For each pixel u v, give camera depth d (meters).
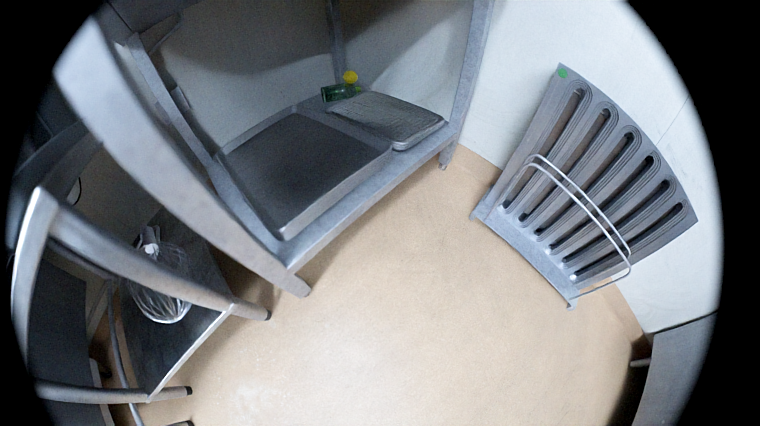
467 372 0.410
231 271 0.567
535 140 0.324
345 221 0.404
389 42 0.480
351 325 0.487
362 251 0.577
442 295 0.508
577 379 0.321
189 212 0.147
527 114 0.372
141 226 0.411
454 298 0.502
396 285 0.528
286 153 0.457
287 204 0.378
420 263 0.552
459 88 0.411
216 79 0.404
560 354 0.379
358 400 0.400
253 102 0.578
